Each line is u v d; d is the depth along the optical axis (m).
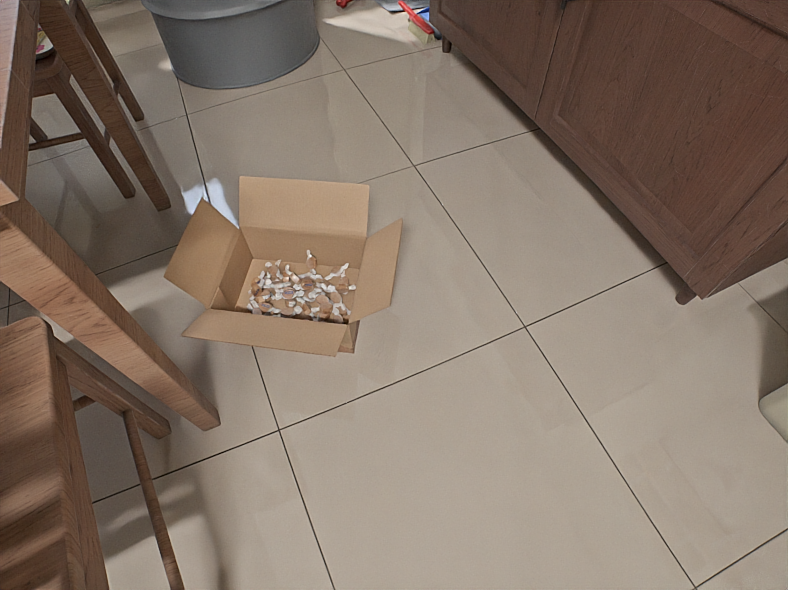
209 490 0.891
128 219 1.303
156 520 0.698
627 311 1.093
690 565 0.791
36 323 0.595
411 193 1.323
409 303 1.122
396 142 1.449
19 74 0.422
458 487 0.887
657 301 1.106
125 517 0.862
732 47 0.726
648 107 0.929
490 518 0.852
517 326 1.080
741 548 0.803
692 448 0.907
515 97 1.363
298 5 1.556
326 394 1.001
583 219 1.258
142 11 2.065
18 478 0.482
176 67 1.667
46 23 0.832
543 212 1.274
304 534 0.845
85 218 1.312
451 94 1.589
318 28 1.885
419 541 0.834
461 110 1.536
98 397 0.734
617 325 1.073
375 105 1.561
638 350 1.035
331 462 0.920
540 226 1.246
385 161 1.400
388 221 1.266
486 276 1.160
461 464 0.911
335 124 1.508
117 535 0.844
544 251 1.199
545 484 0.883
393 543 0.833
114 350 0.614
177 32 1.490
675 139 0.896
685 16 0.779
